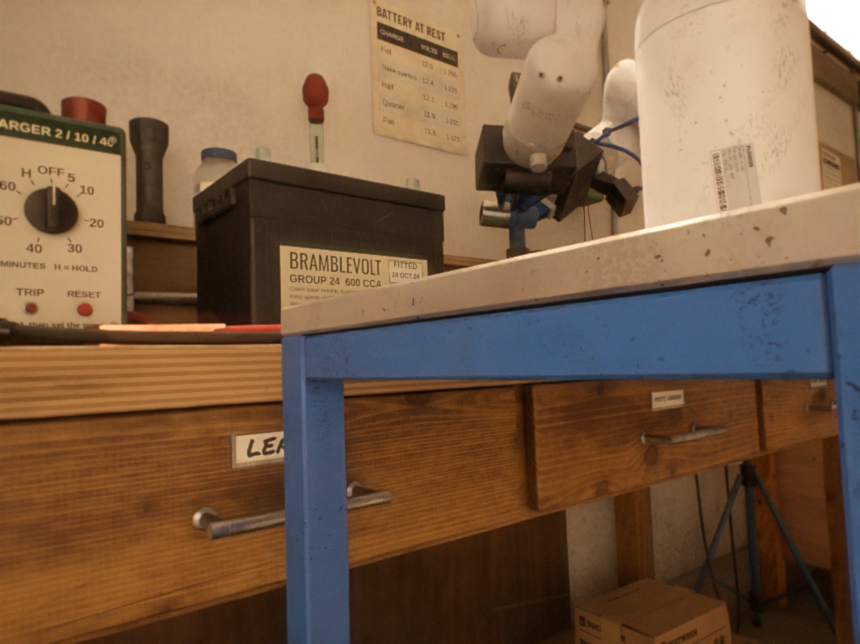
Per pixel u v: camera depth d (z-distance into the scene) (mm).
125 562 362
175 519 381
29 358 318
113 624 356
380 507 475
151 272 824
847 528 123
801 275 142
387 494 433
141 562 367
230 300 639
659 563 1806
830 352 127
